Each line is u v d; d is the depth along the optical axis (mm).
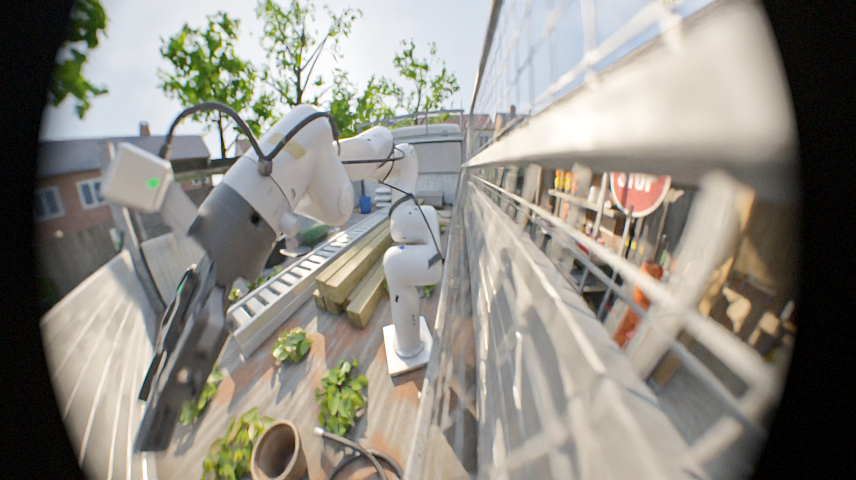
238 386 284
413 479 148
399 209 468
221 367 305
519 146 111
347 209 226
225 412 210
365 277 783
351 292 677
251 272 95
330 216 204
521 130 111
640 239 848
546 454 73
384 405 351
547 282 102
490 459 55
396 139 2690
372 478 205
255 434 207
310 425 273
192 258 592
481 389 328
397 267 401
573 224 2009
